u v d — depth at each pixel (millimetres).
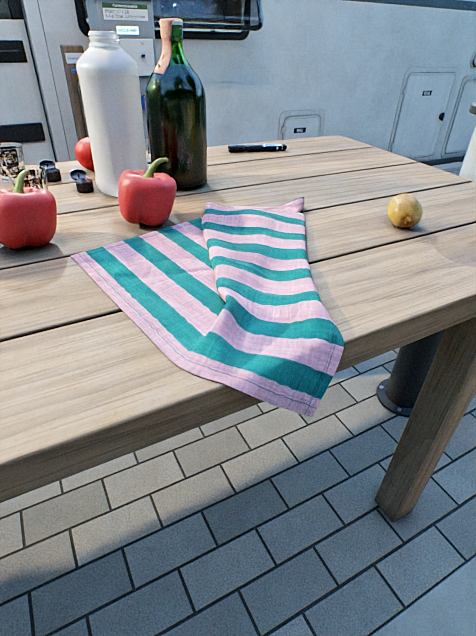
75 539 947
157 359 347
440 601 860
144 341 366
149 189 519
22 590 858
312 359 357
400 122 3400
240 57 2525
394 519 990
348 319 402
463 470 1123
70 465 291
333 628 817
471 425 1254
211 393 322
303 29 2614
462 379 711
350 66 2914
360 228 583
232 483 1077
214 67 2485
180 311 402
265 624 821
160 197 527
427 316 422
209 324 387
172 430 324
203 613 834
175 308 406
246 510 1018
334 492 1063
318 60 2775
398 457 918
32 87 2235
